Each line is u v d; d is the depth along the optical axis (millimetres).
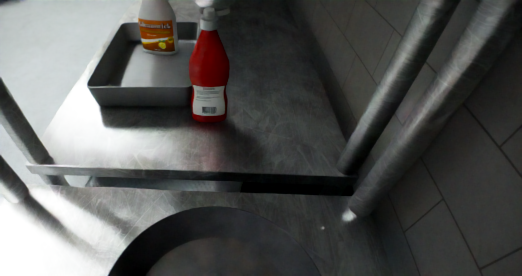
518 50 231
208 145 540
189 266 382
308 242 414
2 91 385
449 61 243
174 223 386
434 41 294
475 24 210
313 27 869
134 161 509
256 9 1023
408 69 325
